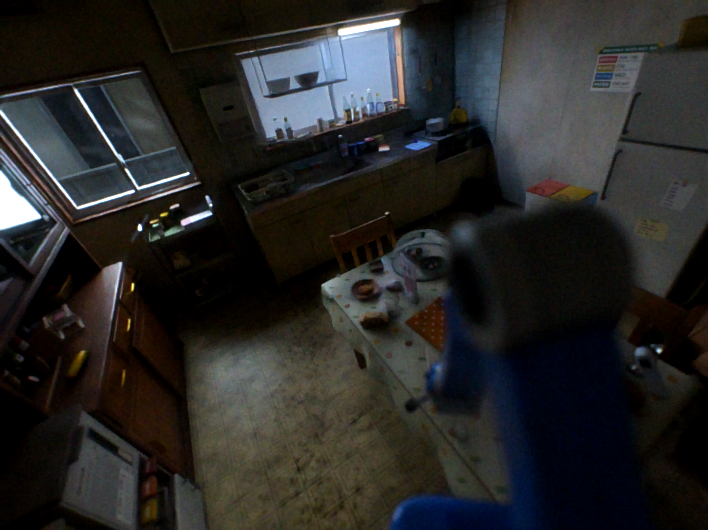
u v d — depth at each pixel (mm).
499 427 247
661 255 1774
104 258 2416
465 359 354
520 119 2843
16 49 1743
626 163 1731
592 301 184
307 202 2508
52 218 1651
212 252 2548
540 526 213
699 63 1348
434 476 1470
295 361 2137
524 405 199
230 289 2678
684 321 1016
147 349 1781
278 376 2060
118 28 1904
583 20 2148
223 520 1459
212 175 2538
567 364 193
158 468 1303
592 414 196
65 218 2180
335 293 1550
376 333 1302
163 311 2574
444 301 335
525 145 2908
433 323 1291
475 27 2834
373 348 1245
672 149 1544
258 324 2488
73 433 936
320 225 2666
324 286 1608
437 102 3318
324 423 1757
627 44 2006
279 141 2487
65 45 1828
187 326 2601
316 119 2778
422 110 3269
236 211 2768
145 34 1975
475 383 402
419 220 3334
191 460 1682
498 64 2795
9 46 1726
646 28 1902
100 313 1547
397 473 1504
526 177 3041
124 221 2373
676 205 1620
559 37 2311
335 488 1493
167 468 1393
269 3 1945
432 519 424
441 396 488
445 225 3254
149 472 1176
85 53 1882
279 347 2261
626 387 199
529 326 184
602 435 197
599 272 180
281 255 2605
